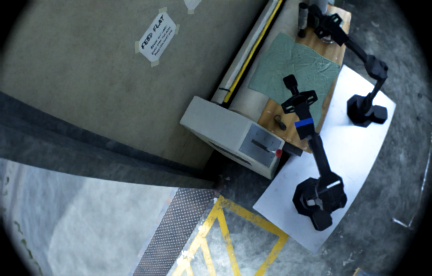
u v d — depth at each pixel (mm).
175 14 738
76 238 2223
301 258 1486
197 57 1016
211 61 1149
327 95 908
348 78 1068
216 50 1140
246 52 999
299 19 900
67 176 2529
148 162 1016
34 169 2938
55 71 431
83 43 473
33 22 297
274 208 1028
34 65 360
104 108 659
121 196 2156
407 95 1473
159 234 1916
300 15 865
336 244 1419
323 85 925
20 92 349
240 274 1599
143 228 1983
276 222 1004
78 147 537
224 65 1307
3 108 306
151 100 867
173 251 1830
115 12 512
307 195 922
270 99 990
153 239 1919
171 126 1091
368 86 1013
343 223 1454
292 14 1037
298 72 981
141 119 862
